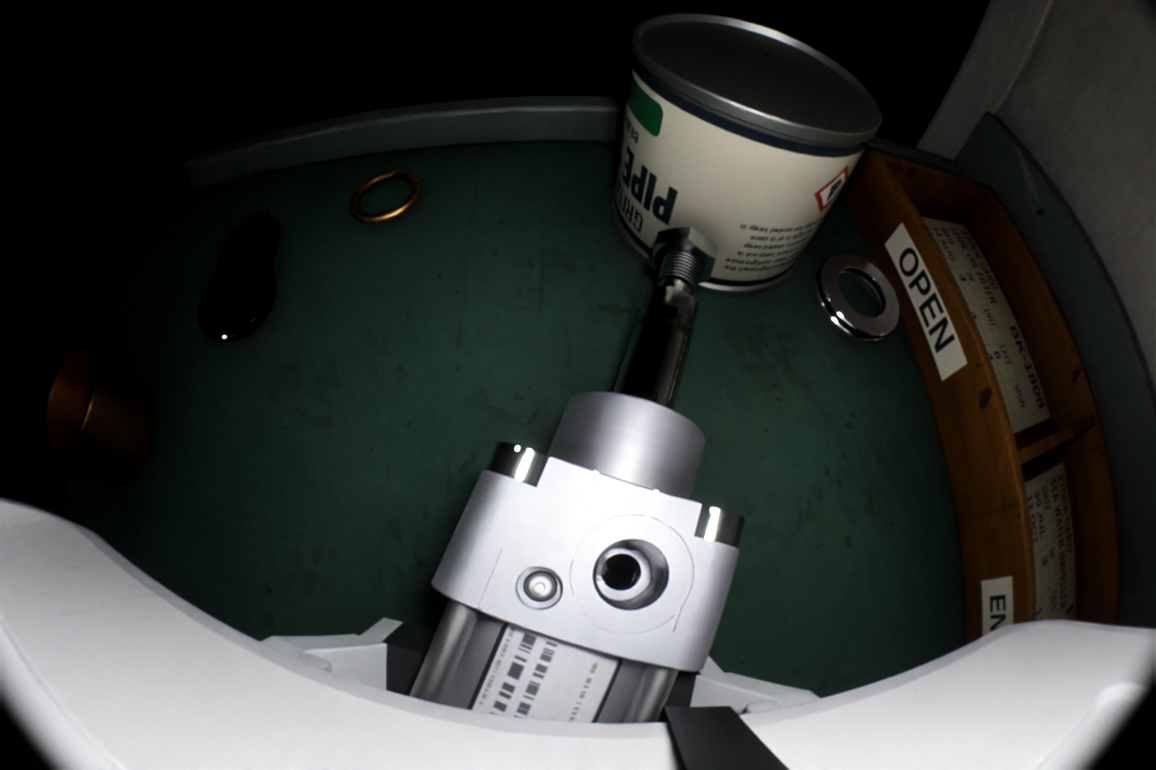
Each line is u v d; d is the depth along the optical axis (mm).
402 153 198
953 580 98
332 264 161
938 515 112
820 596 102
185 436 120
